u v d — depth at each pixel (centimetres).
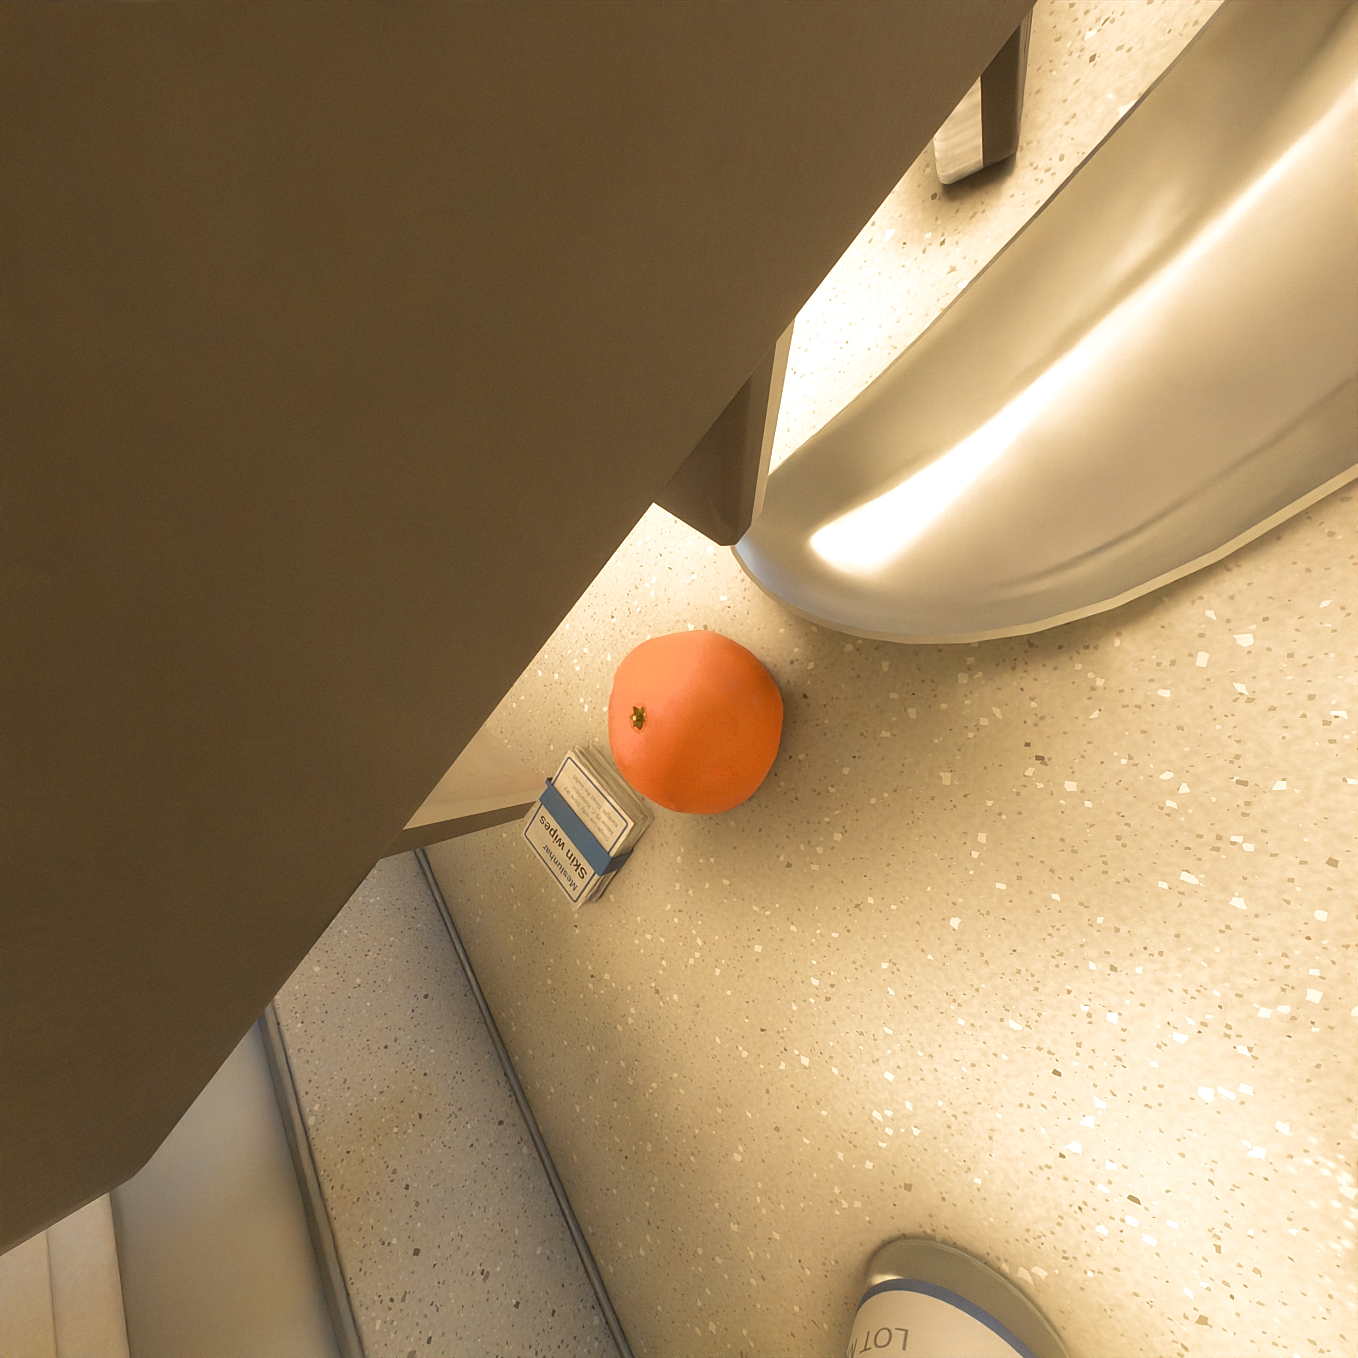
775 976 19.6
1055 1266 14.8
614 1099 24.6
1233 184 12.1
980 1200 15.8
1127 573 11.1
